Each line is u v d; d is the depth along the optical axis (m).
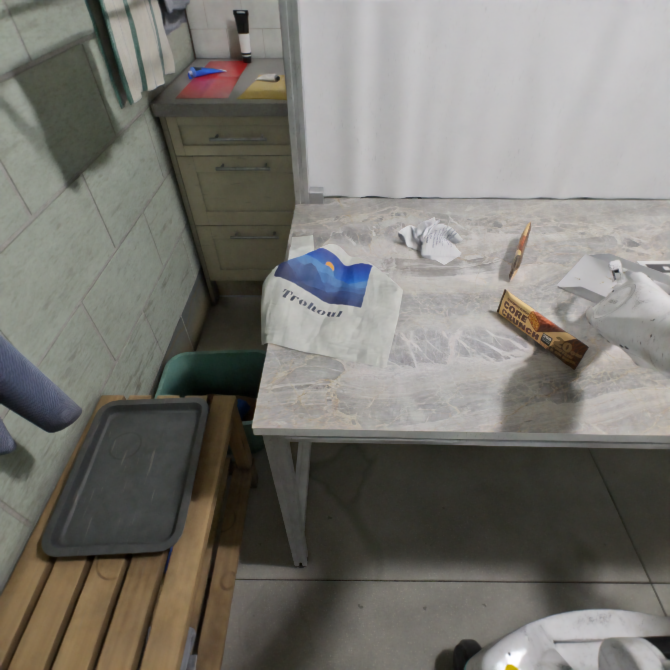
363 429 0.669
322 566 1.223
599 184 1.182
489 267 0.974
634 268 0.950
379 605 1.152
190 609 0.765
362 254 1.015
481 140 1.101
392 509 1.339
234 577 1.083
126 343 1.241
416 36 0.944
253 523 1.310
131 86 0.750
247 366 1.543
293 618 1.132
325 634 1.107
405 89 1.018
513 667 0.757
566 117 1.061
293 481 0.876
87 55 1.044
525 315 0.792
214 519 1.186
